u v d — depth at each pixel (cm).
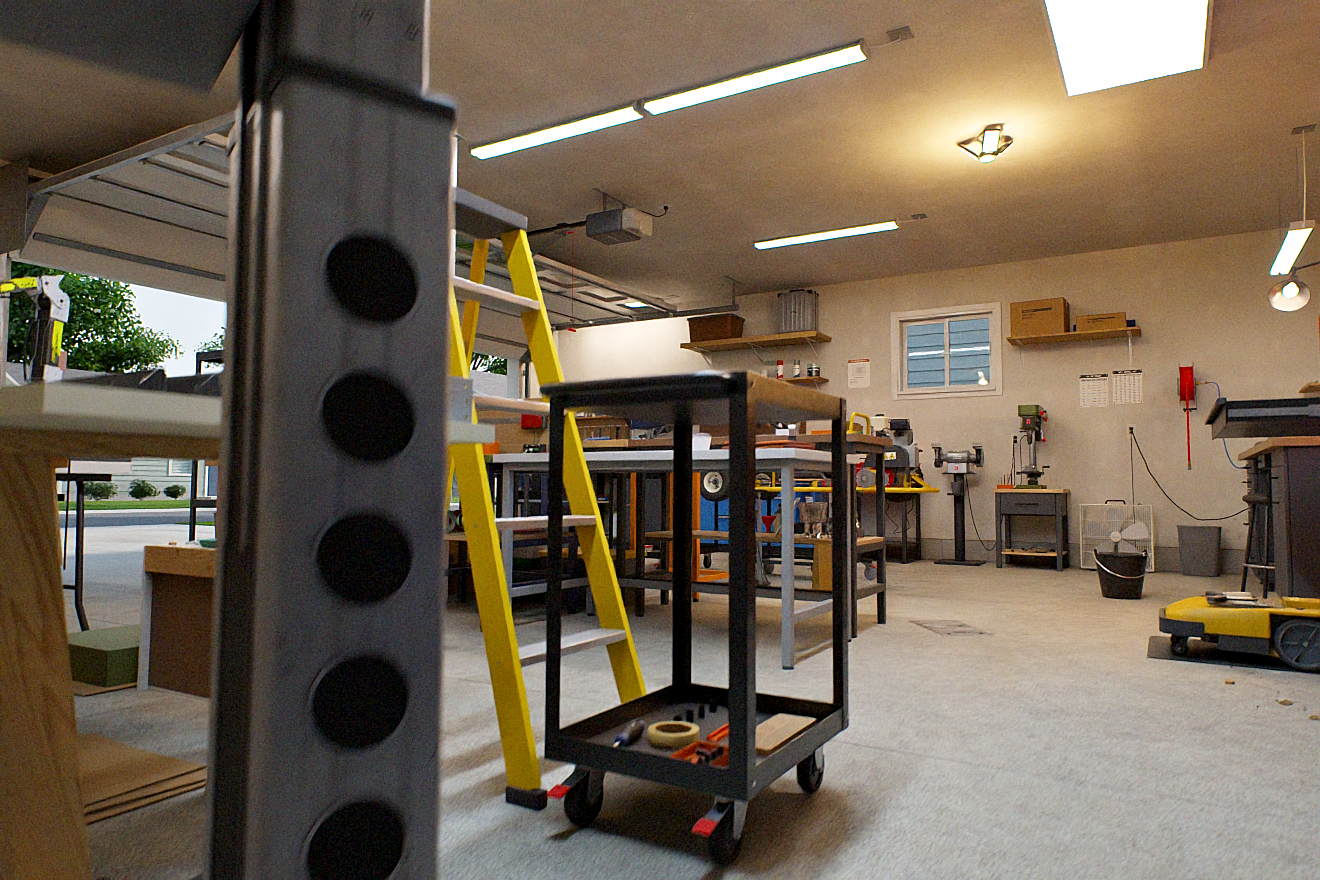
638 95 439.4
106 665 269.2
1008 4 355.8
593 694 266.0
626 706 187.2
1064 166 533.3
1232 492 664.4
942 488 777.4
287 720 49.2
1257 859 150.9
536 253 630.9
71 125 482.3
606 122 461.7
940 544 775.6
